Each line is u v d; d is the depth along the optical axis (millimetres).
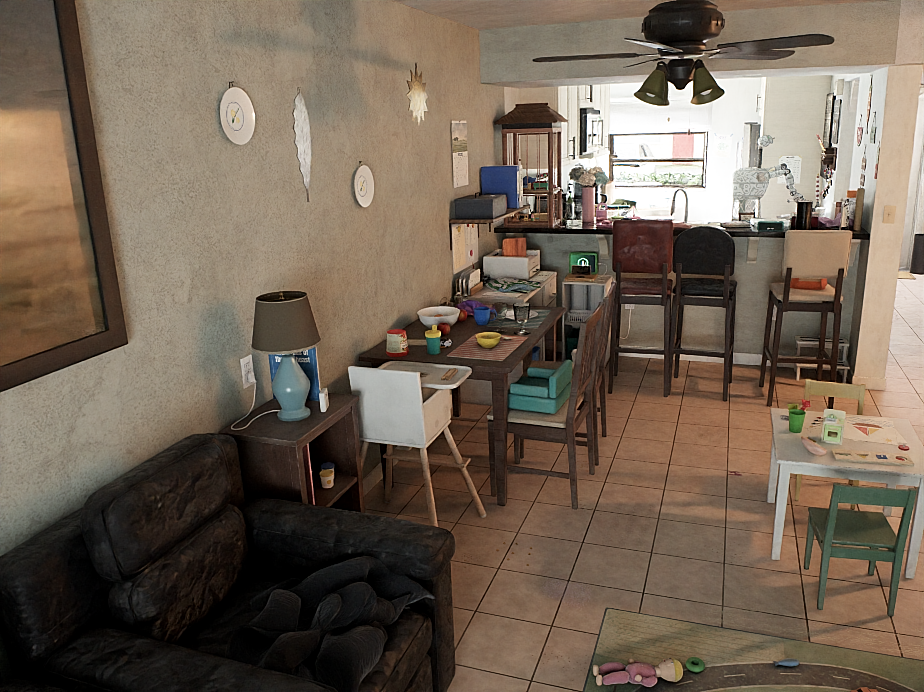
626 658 2559
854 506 3461
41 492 1963
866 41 4273
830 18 4304
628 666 2451
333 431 2994
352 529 2275
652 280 5070
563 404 3678
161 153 2307
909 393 4888
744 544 3231
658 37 3069
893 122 4510
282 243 2976
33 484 1938
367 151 3614
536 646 2649
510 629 2746
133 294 2236
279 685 1619
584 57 3221
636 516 3503
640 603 2867
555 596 2930
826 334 5349
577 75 4893
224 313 2657
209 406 2610
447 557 2206
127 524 1847
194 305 2502
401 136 3970
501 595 2950
